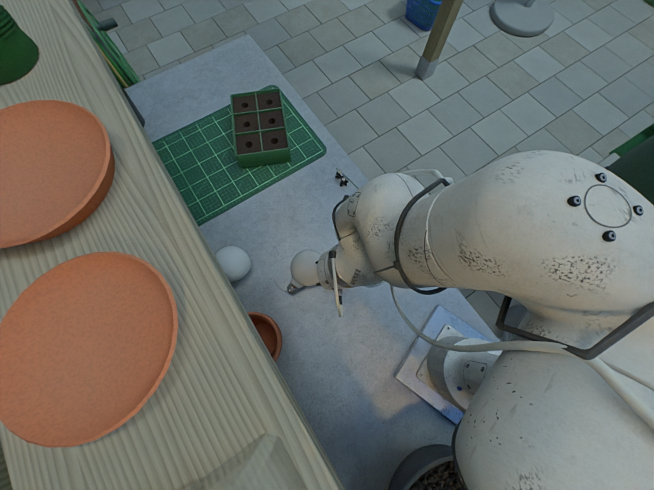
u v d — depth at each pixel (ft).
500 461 0.367
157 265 0.679
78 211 0.655
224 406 0.582
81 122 0.772
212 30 6.726
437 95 6.097
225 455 0.554
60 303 0.630
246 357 0.613
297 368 1.685
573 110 5.962
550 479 0.325
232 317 0.640
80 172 0.741
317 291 1.834
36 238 0.634
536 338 0.423
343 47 6.549
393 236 0.696
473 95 6.090
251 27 6.761
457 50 6.529
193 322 0.636
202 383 0.596
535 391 0.386
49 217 0.699
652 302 0.339
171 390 0.592
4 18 0.799
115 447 0.559
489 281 0.449
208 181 2.091
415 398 1.634
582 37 6.667
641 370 0.343
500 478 0.360
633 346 0.359
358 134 5.751
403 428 1.585
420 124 5.832
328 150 2.190
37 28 0.944
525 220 0.364
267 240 1.948
